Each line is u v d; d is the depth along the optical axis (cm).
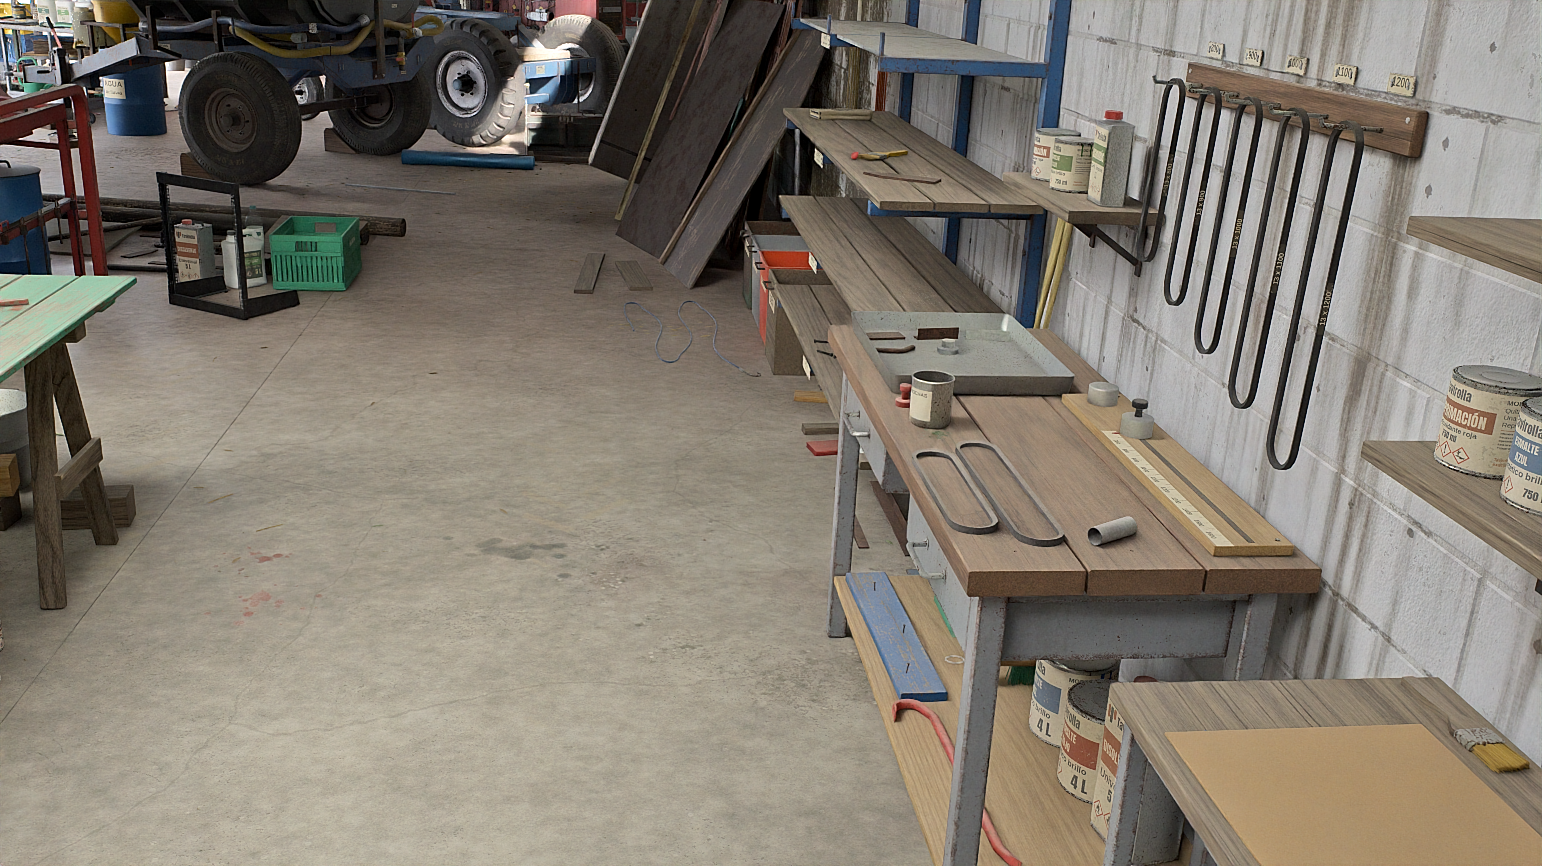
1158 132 280.0
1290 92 238.6
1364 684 190.5
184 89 947.5
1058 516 237.6
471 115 1166.3
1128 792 188.2
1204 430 277.0
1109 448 270.6
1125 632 233.8
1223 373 268.4
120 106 1143.7
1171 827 252.0
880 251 469.3
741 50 807.2
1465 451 168.2
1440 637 198.5
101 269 685.3
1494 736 176.3
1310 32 236.3
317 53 921.9
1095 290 339.7
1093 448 272.0
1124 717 182.4
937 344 337.6
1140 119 311.2
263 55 965.4
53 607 364.4
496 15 1235.5
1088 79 344.6
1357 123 208.4
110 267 716.0
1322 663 231.0
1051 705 288.3
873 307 395.1
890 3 585.4
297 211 827.7
